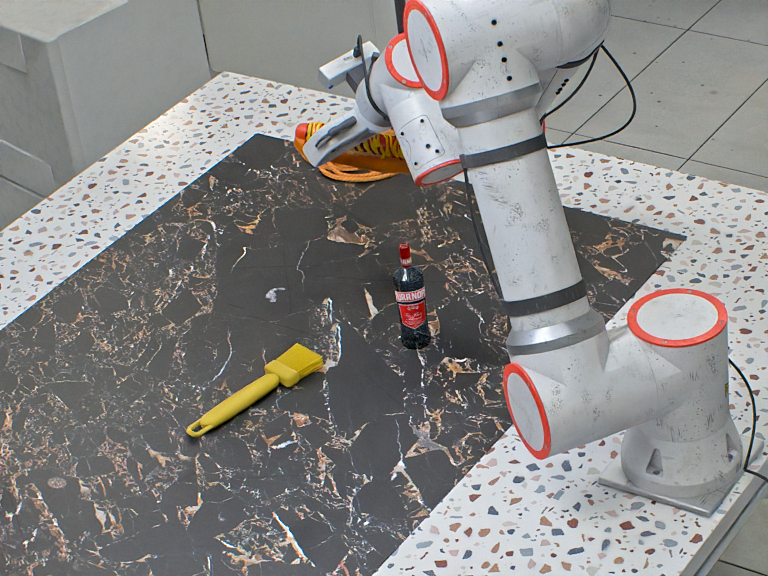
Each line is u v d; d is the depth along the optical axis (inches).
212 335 104.28
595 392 84.79
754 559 128.99
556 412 84.22
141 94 141.95
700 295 88.29
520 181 82.97
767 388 96.77
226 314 105.82
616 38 192.42
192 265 110.19
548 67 84.01
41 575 89.38
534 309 84.18
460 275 107.07
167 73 143.12
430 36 81.28
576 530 89.24
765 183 167.69
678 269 106.03
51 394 101.07
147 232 113.58
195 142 122.23
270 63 185.41
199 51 144.72
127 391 100.73
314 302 106.06
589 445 94.21
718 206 110.99
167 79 143.35
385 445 95.33
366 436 96.03
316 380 100.17
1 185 149.50
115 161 121.15
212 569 88.85
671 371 85.98
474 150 83.14
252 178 117.69
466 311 104.18
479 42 81.06
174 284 108.72
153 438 97.26
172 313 106.34
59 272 110.98
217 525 91.37
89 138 139.73
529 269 83.82
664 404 86.58
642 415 86.39
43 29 135.13
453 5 81.08
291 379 99.45
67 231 114.66
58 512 93.06
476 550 88.66
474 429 95.81
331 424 97.04
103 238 113.63
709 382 87.03
